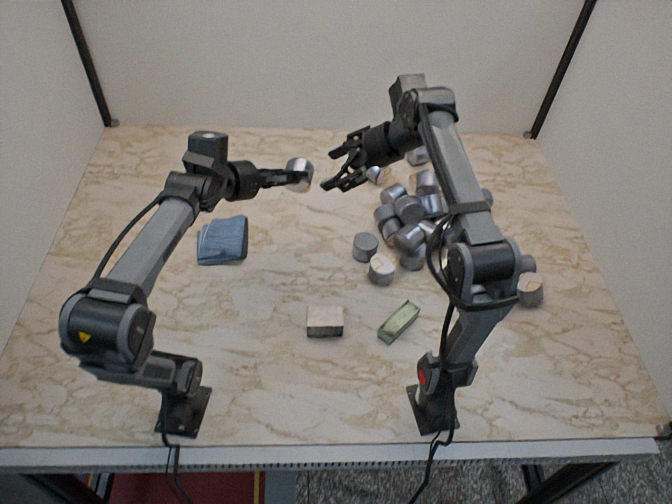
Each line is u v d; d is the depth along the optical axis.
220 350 1.008
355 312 1.090
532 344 1.064
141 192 1.294
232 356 1.001
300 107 1.462
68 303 0.563
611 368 1.036
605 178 1.195
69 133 1.243
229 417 0.919
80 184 1.300
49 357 0.974
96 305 0.566
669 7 0.981
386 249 1.217
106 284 0.588
